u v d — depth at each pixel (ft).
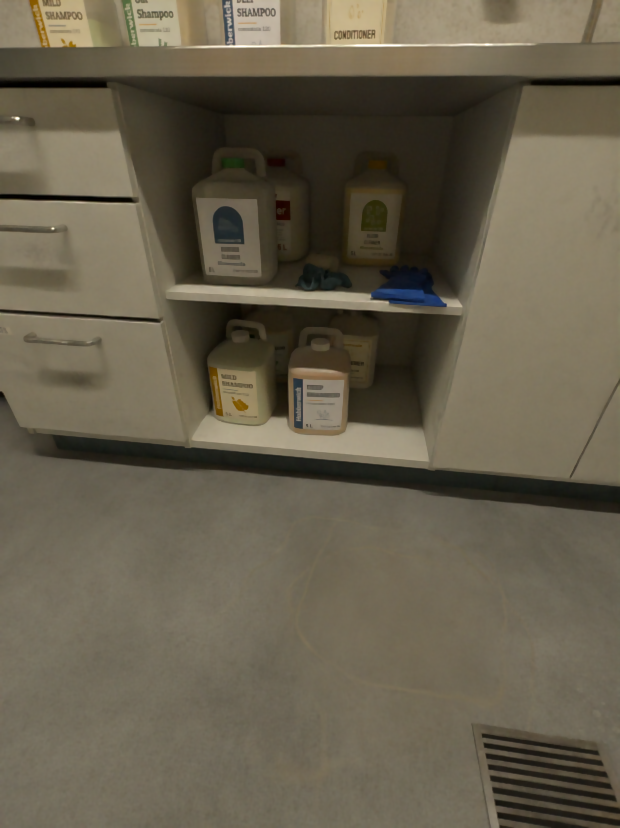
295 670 2.280
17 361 3.107
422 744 2.001
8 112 2.174
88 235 2.492
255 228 2.703
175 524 3.168
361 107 2.937
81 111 2.129
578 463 2.984
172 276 2.879
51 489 3.476
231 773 1.895
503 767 1.925
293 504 3.371
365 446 3.404
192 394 3.411
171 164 2.733
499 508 3.371
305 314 4.549
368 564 2.884
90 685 2.199
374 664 2.314
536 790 1.851
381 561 2.907
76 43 3.036
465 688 2.216
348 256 3.491
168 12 2.868
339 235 4.040
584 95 1.843
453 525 3.205
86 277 2.649
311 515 3.271
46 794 1.822
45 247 2.570
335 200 3.869
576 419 2.777
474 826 1.757
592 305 2.348
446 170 3.531
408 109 3.001
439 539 3.085
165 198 2.690
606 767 1.926
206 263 2.865
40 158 2.281
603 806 1.814
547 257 2.236
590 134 1.918
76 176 2.311
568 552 3.001
